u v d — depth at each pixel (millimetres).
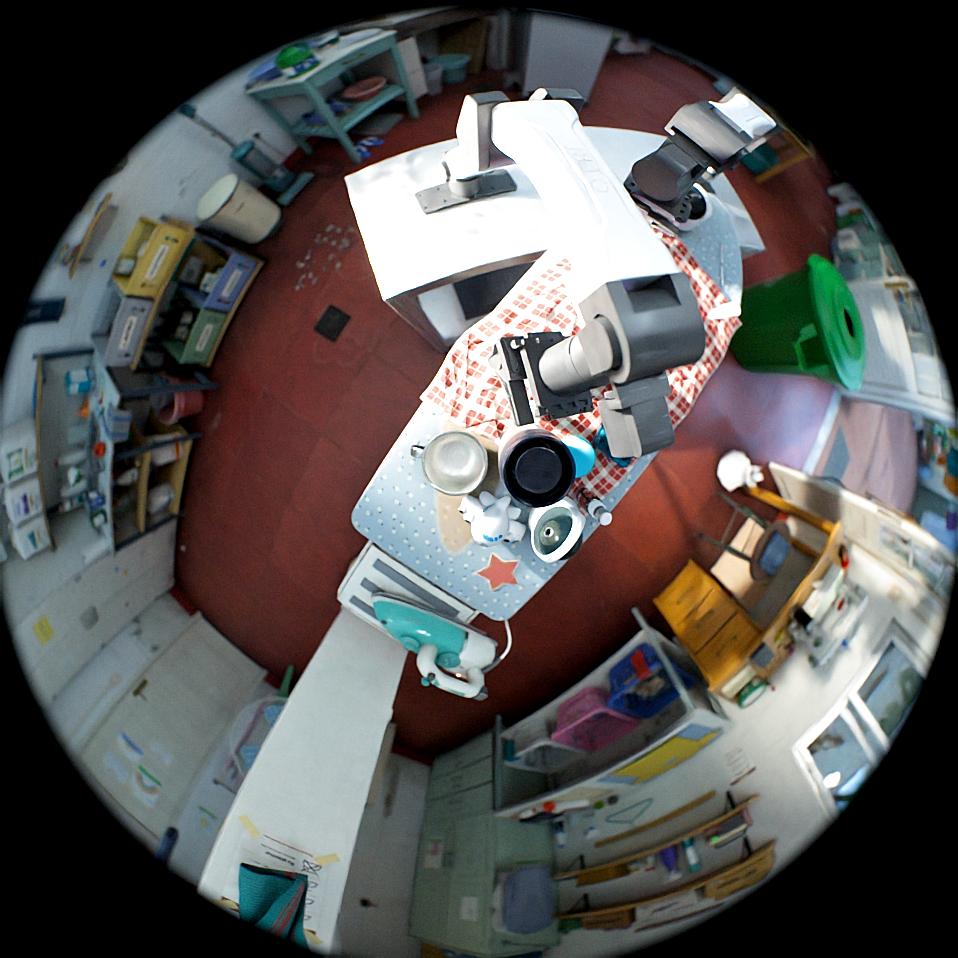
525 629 1656
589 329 183
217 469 1450
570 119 92
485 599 600
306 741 367
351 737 434
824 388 1113
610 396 249
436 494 541
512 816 1103
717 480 1368
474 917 419
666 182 154
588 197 123
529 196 417
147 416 1234
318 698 464
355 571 605
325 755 366
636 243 130
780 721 644
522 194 416
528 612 1620
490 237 453
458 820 1282
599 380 254
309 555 1574
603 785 976
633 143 324
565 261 414
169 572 1598
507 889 552
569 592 1576
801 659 757
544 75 447
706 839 391
